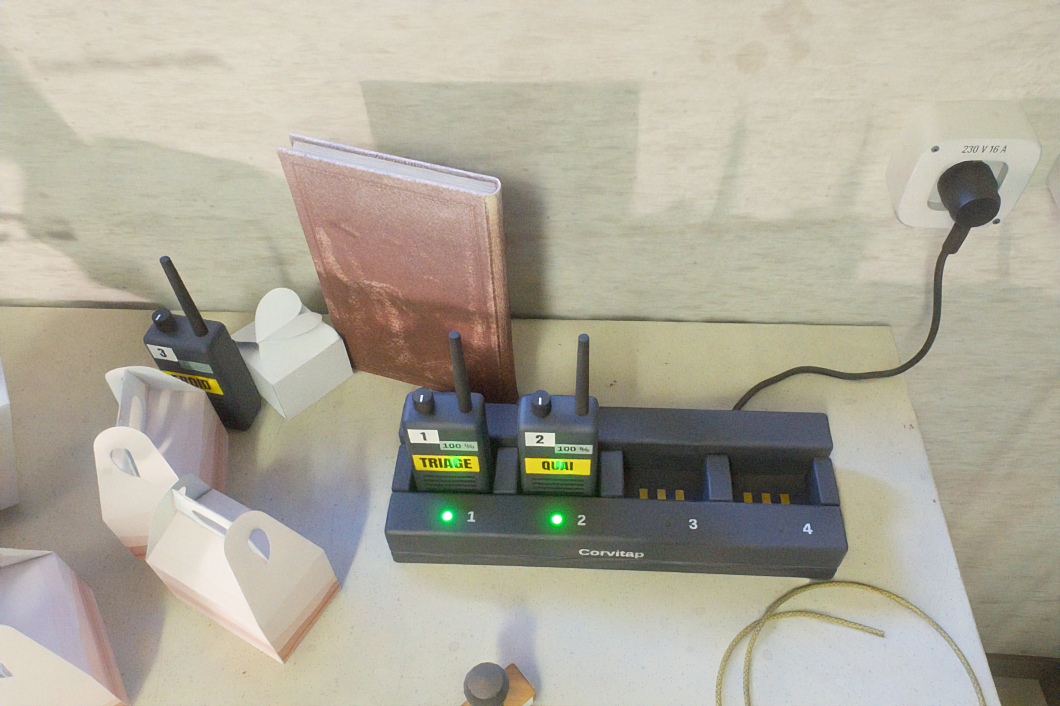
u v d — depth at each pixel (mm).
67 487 706
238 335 731
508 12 588
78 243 780
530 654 611
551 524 619
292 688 600
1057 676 1404
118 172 714
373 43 611
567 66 618
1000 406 904
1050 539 1114
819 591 637
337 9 593
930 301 788
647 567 641
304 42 613
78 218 756
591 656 610
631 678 600
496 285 626
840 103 632
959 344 831
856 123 644
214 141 685
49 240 779
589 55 610
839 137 655
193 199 733
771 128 651
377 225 617
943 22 582
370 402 753
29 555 582
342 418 743
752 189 696
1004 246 732
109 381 630
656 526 617
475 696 529
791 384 757
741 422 658
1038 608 1272
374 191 591
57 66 640
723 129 653
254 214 742
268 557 569
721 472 644
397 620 629
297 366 713
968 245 733
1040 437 943
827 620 621
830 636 616
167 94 653
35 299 842
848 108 635
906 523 671
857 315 806
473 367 713
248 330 733
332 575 623
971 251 738
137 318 821
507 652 612
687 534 612
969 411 913
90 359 790
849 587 639
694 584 642
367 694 597
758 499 665
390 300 680
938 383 879
